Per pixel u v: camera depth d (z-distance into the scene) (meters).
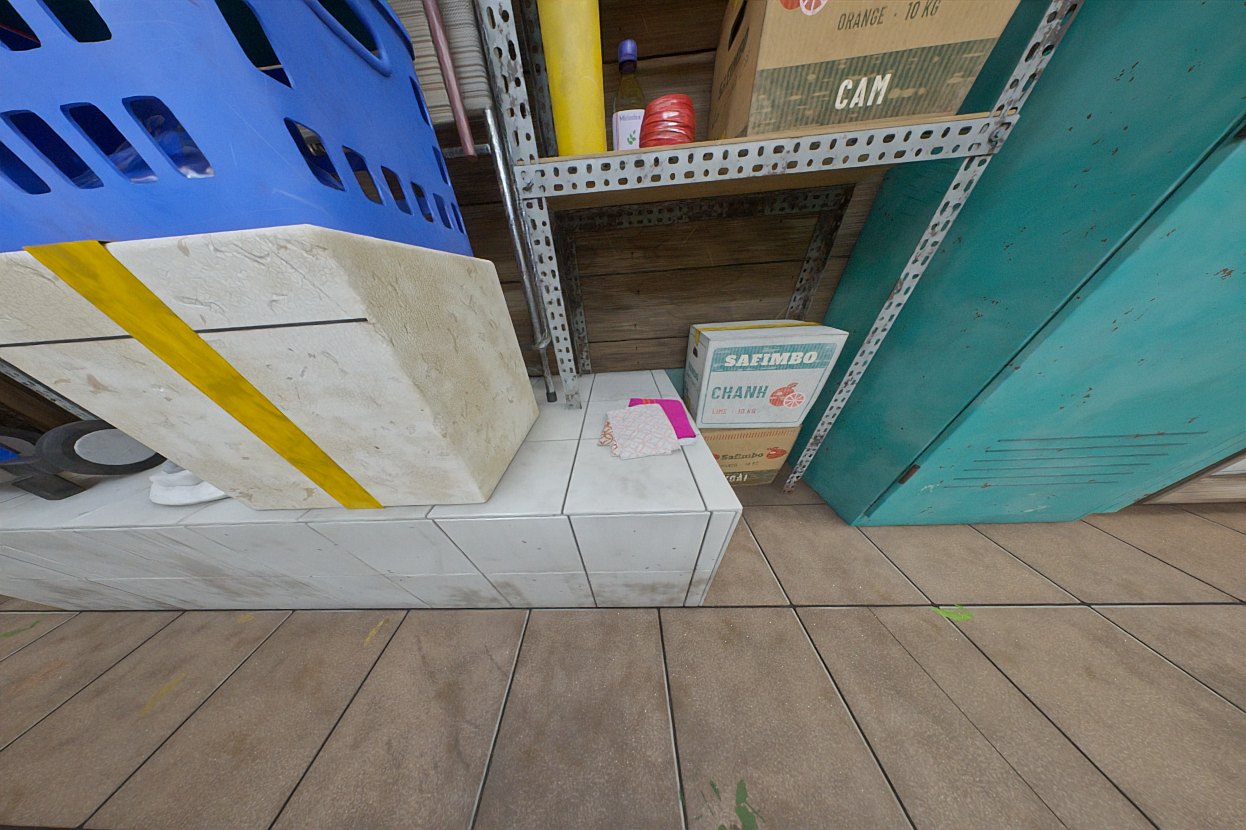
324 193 0.187
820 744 0.381
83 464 0.443
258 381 0.239
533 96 0.501
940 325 0.477
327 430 0.275
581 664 0.480
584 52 0.320
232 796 0.375
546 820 0.341
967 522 0.678
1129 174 0.296
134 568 0.468
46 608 0.646
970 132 0.335
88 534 0.390
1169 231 0.284
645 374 0.831
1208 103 0.255
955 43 0.307
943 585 0.557
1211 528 0.629
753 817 0.331
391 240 0.239
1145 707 0.391
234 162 0.161
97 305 0.198
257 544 0.402
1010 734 0.378
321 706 0.453
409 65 0.269
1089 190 0.321
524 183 0.372
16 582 0.521
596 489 0.372
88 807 0.375
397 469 0.314
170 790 0.383
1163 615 0.487
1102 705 0.396
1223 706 0.387
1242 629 0.462
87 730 0.446
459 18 0.347
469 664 0.491
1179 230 0.283
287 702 0.461
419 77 0.362
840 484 0.720
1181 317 0.339
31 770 0.410
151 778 0.394
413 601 0.558
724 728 0.400
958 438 0.475
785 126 0.353
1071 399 0.420
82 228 0.179
